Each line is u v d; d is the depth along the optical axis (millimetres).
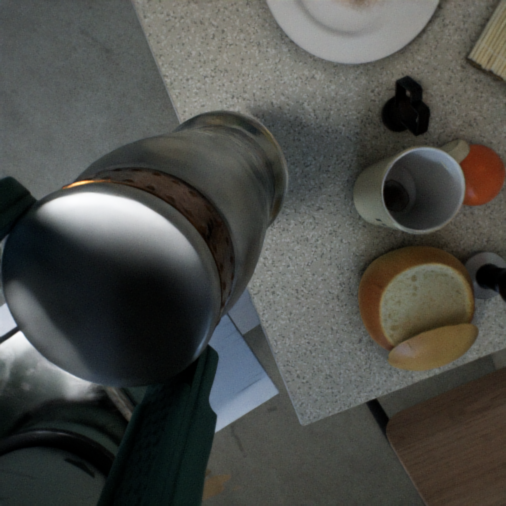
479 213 439
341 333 451
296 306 445
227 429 1249
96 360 114
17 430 355
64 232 101
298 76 414
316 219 434
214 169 140
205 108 415
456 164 337
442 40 415
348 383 458
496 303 452
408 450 527
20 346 345
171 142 145
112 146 1131
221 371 604
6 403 351
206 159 142
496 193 383
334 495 1289
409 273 387
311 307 446
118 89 1112
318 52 394
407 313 396
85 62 1101
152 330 110
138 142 146
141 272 104
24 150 1125
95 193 97
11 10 1078
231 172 151
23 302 109
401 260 390
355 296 446
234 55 410
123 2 1085
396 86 390
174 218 99
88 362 115
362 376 458
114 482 110
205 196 128
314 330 449
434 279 391
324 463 1274
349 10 403
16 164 1129
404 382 461
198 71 411
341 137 424
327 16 403
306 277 441
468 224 440
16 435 322
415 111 374
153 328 110
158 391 134
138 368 115
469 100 423
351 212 434
